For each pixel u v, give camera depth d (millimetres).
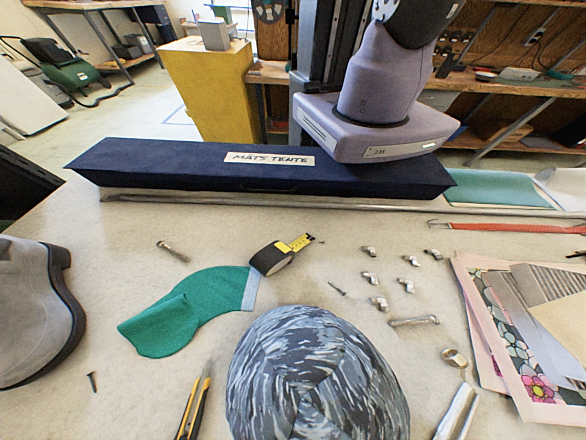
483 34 1370
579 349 242
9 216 670
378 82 293
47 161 1593
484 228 443
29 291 268
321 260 377
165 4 3647
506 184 553
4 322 241
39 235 382
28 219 405
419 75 299
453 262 373
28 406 231
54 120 1939
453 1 223
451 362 264
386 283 353
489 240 429
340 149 363
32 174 494
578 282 310
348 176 437
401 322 303
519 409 240
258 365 167
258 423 137
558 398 251
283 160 465
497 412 247
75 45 2587
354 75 307
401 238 421
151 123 2110
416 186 445
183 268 352
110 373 253
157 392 244
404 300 334
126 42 3325
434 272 372
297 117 484
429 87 1167
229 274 347
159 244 368
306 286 342
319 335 182
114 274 339
